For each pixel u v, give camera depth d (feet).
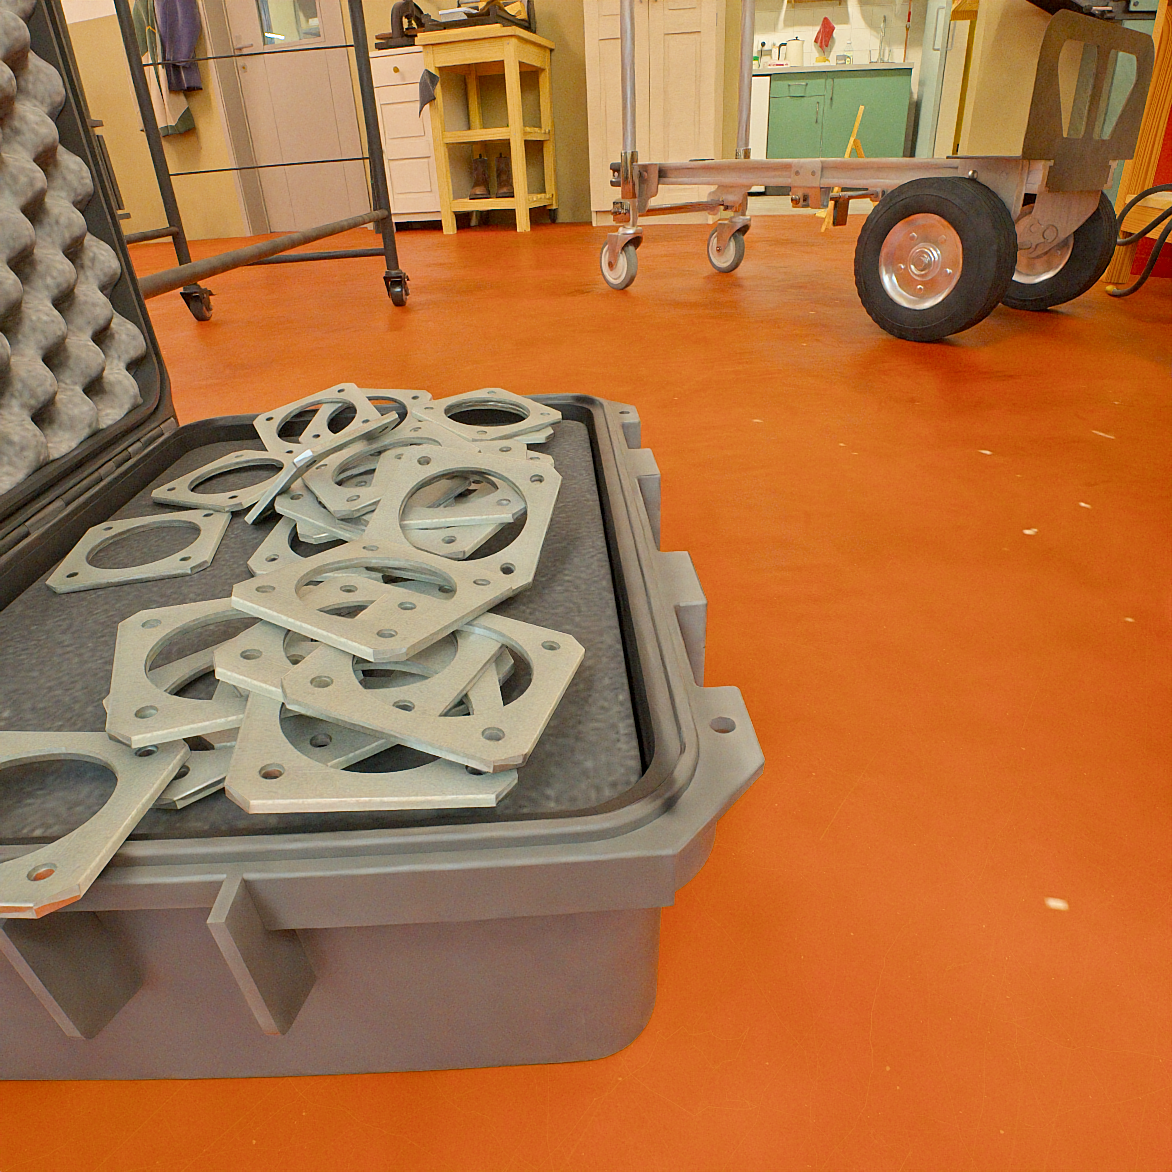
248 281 7.874
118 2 4.563
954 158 3.557
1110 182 4.001
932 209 3.652
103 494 1.359
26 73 1.294
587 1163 0.770
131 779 0.667
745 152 5.984
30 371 1.250
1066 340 3.969
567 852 0.607
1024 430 2.712
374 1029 0.797
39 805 0.717
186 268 2.324
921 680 1.464
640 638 0.872
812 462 2.503
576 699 0.834
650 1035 0.889
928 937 0.982
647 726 0.785
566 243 9.627
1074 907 1.004
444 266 7.987
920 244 3.819
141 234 4.801
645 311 5.067
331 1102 0.832
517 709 0.704
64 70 1.341
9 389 1.234
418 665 0.795
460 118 12.507
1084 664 1.481
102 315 1.453
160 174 5.100
